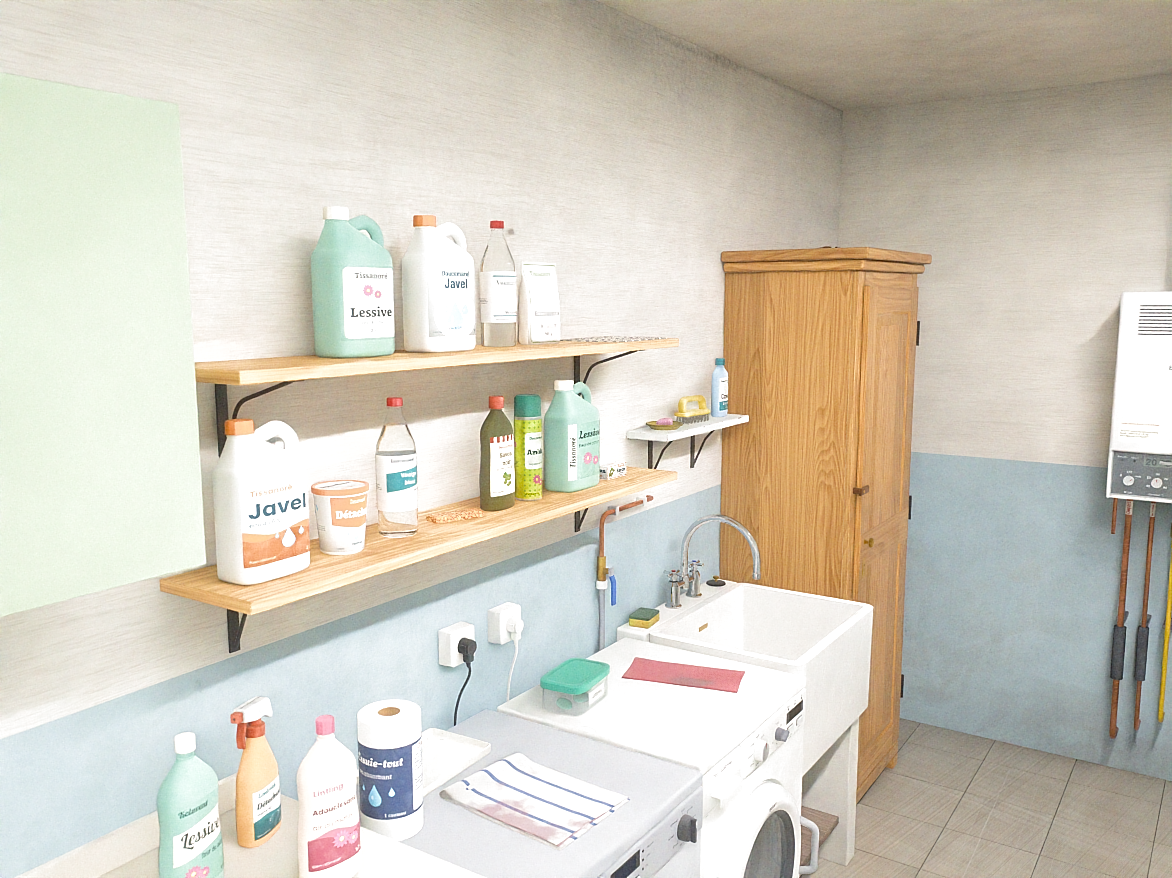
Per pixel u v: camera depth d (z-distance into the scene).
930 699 4.292
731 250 3.420
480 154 2.291
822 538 3.302
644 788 2.009
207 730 1.794
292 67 1.836
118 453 1.266
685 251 3.147
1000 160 3.886
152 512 1.311
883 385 3.370
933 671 4.270
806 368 3.263
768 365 3.335
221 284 1.745
